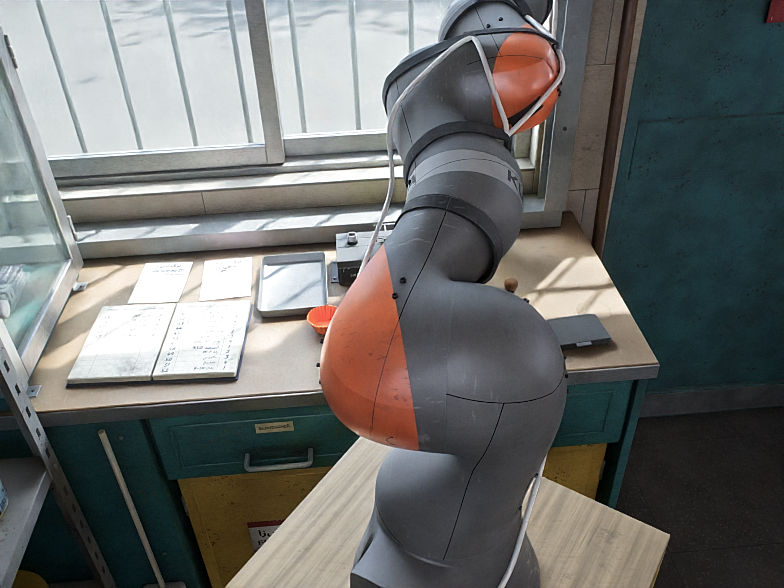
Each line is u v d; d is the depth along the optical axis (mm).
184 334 1358
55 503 1388
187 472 1373
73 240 1489
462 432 645
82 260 1530
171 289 1503
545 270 1522
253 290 1494
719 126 1803
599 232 1662
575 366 1278
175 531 1470
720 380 2378
